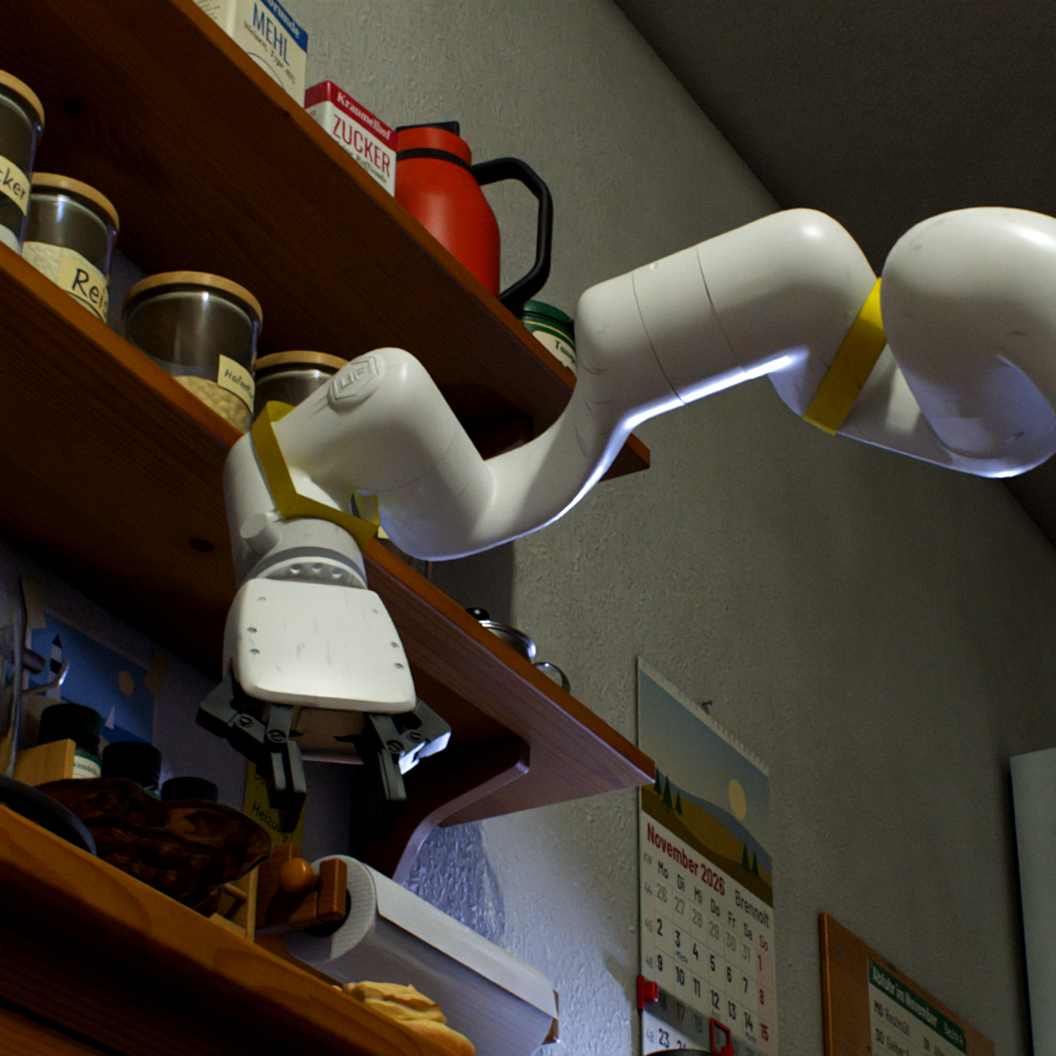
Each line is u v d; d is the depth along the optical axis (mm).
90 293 1683
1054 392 1402
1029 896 3471
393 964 1839
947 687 3458
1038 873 3479
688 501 2828
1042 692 3845
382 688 1459
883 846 3105
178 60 1770
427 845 2162
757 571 2957
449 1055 1165
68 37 1749
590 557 2575
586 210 2773
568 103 2799
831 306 1503
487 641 1897
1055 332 1393
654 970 2469
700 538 2833
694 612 2770
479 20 2648
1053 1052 3358
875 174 3266
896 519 3436
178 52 1763
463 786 2024
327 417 1562
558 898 2344
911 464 3549
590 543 2583
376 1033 1116
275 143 1849
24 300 1509
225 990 1033
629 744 2067
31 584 1773
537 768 2071
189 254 1968
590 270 2744
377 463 1562
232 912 1800
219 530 1743
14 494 1704
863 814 3071
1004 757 3607
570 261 2704
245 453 1593
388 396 1547
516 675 1928
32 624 1763
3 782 957
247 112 1819
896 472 3483
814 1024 2792
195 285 1794
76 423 1627
